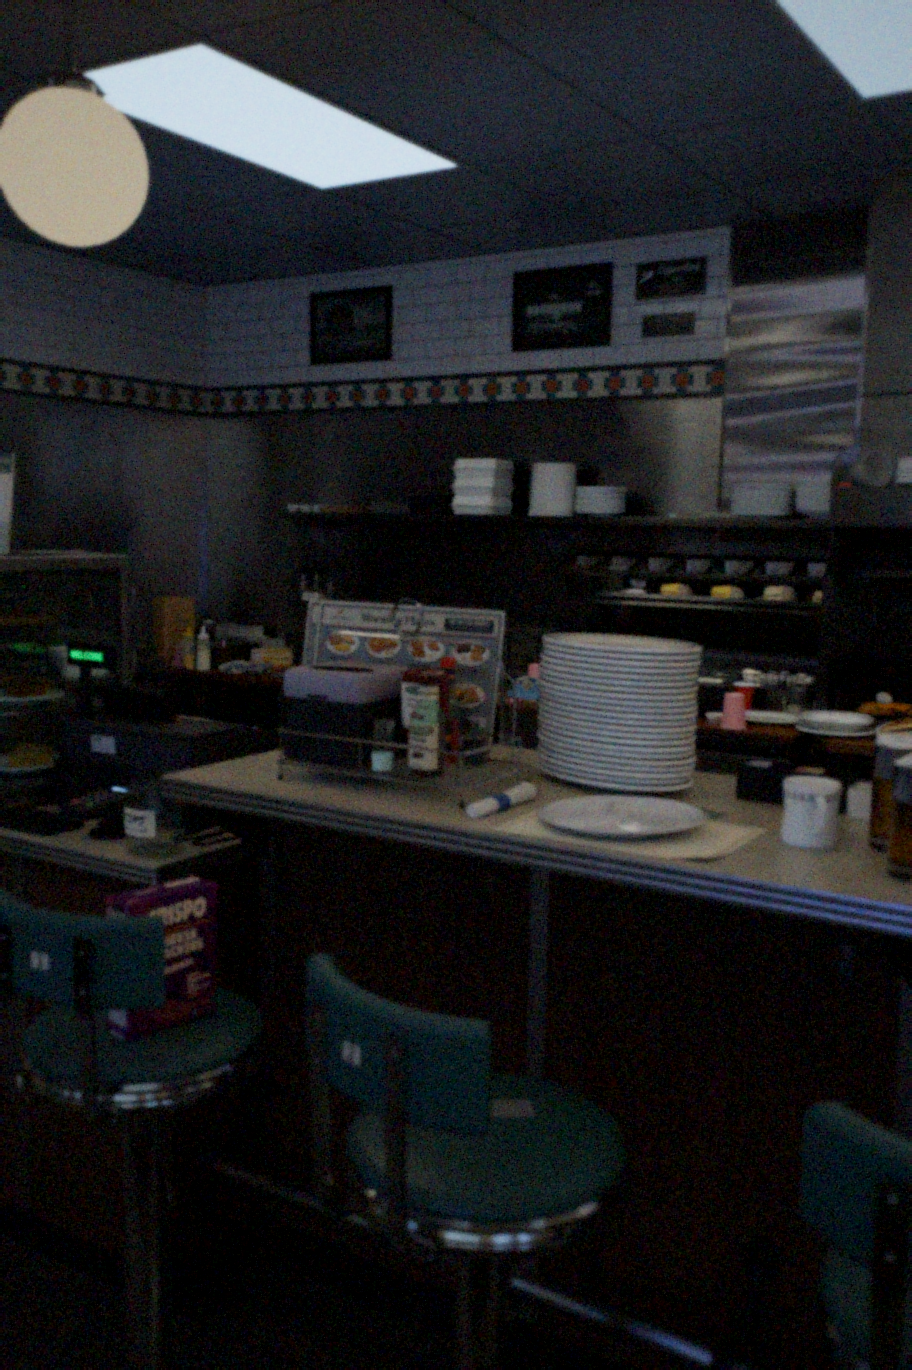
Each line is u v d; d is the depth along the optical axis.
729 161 4.051
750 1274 2.018
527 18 2.941
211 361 6.422
